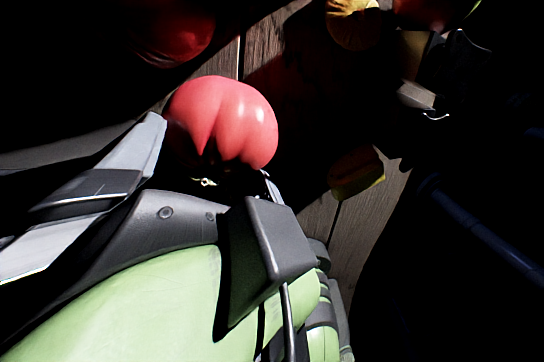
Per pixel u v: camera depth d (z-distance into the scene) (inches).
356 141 11.24
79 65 6.52
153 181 8.76
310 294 3.11
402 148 7.58
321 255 12.57
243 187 6.29
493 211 53.57
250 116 4.57
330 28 8.22
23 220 1.99
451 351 88.33
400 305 90.45
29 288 2.01
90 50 6.41
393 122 7.81
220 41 7.39
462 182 59.99
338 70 9.34
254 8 7.26
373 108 9.35
